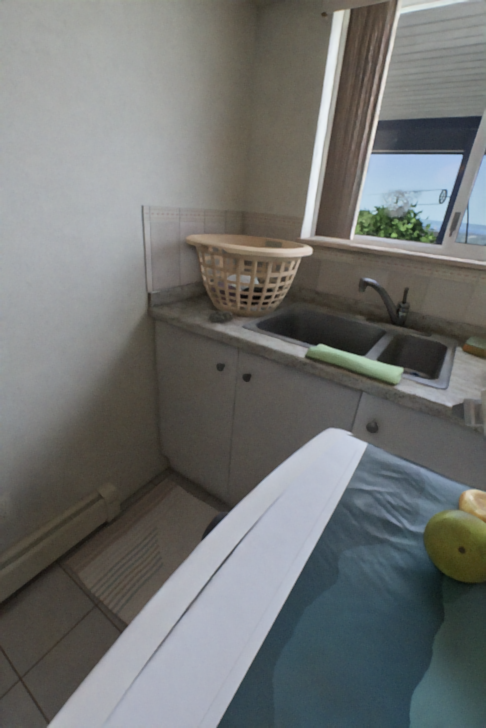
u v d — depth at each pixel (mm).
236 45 1279
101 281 1113
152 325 1368
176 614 307
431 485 479
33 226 893
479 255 1238
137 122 1045
